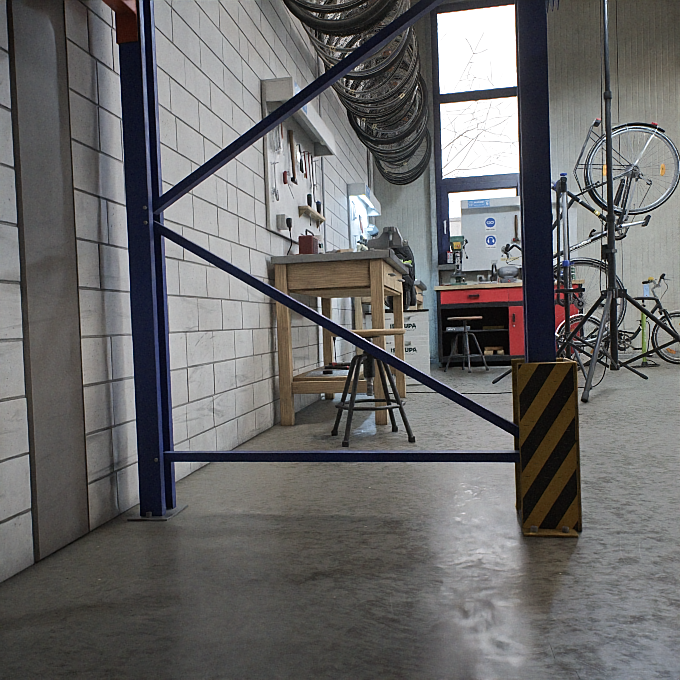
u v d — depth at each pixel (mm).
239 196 2908
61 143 1593
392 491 1958
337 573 1333
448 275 7601
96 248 1740
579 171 7303
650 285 7206
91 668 996
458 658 983
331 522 1676
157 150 1813
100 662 1012
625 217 5056
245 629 1103
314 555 1442
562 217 4921
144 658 1019
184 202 2314
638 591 1196
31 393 1453
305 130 4116
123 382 1857
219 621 1137
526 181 1570
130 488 1876
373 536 1554
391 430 3052
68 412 1585
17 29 1447
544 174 1562
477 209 7356
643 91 7158
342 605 1182
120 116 1890
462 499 1844
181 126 2312
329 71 1678
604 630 1054
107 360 1776
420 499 1860
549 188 1561
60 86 1598
